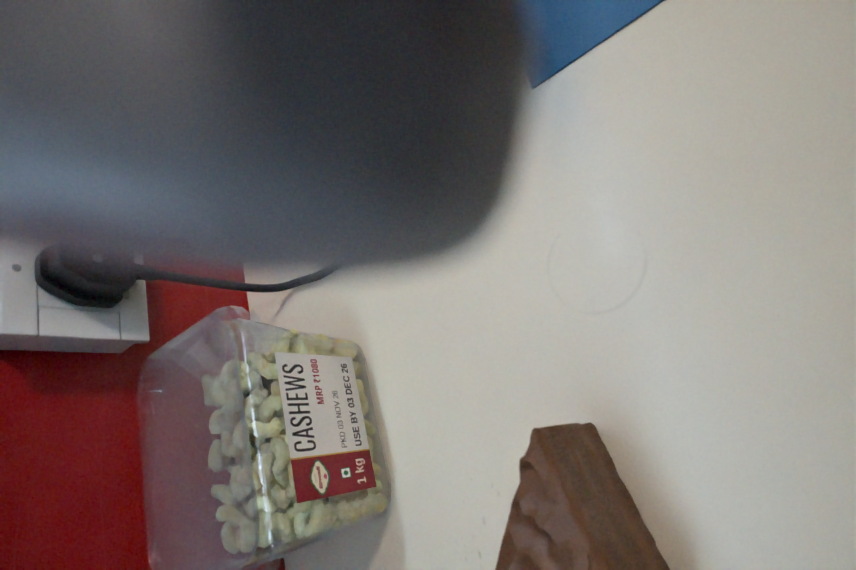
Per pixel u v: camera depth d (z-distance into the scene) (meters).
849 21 0.242
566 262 0.313
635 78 0.299
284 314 0.467
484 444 0.333
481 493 0.331
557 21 0.331
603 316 0.296
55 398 0.357
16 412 0.339
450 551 0.340
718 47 0.274
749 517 0.245
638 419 0.279
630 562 0.238
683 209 0.277
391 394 0.383
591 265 0.303
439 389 0.358
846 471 0.226
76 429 0.360
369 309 0.405
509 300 0.333
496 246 0.343
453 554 0.339
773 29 0.260
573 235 0.312
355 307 0.415
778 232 0.250
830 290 0.236
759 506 0.244
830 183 0.240
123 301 0.377
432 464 0.356
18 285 0.333
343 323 0.421
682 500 0.263
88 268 0.340
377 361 0.395
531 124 0.337
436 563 0.346
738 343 0.255
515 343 0.327
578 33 0.321
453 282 0.361
